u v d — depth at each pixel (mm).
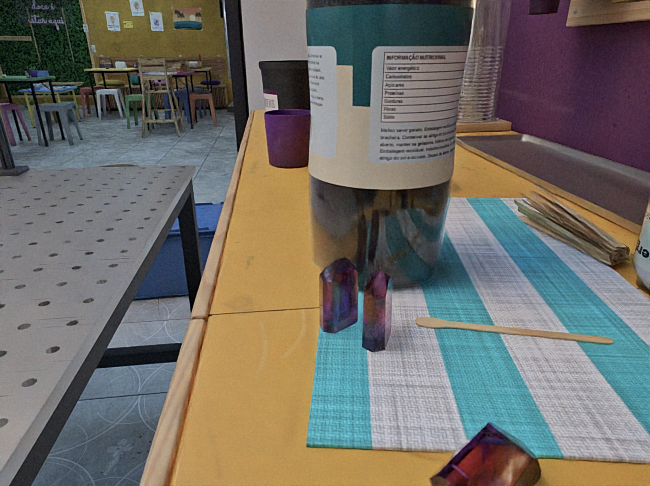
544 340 272
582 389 234
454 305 309
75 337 505
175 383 244
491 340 272
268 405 228
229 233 441
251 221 470
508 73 1007
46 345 492
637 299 315
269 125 662
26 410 405
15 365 462
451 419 215
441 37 262
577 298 317
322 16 270
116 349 1419
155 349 1416
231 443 206
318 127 303
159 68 5816
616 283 336
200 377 247
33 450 413
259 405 228
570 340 272
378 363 253
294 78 717
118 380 1627
